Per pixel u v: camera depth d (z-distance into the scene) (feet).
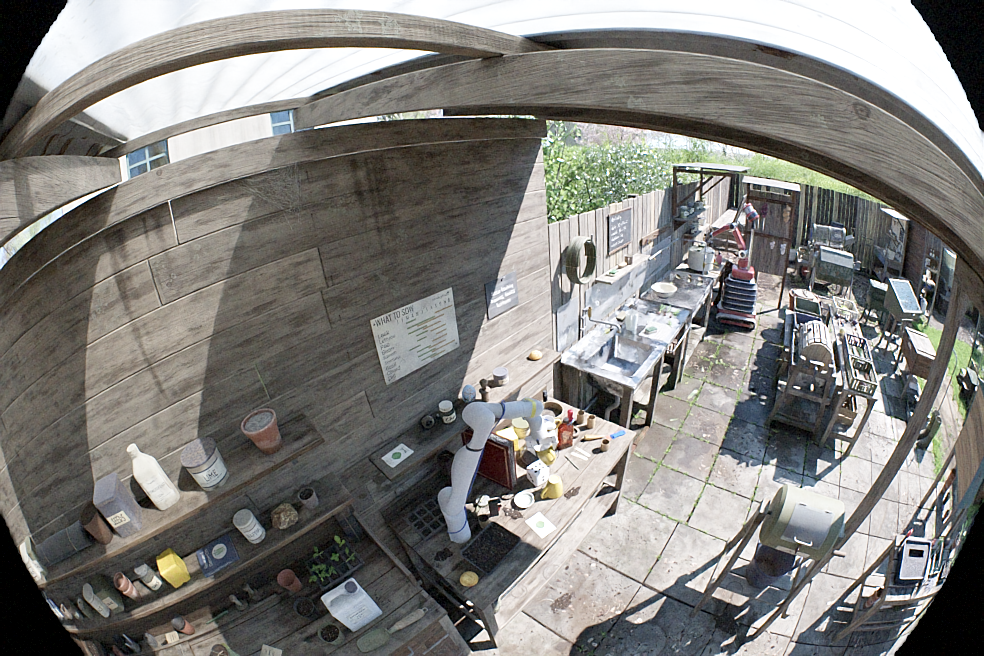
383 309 4.534
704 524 6.630
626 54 0.984
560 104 1.251
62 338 1.621
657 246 12.468
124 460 2.255
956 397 4.763
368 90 2.034
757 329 13.979
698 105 0.907
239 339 3.242
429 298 5.018
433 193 4.668
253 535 3.161
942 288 10.790
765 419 9.127
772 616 3.467
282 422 3.771
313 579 3.545
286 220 3.361
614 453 6.104
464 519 4.628
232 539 3.187
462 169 4.919
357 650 2.921
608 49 1.018
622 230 9.771
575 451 6.311
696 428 9.542
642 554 6.372
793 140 0.734
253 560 2.990
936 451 4.057
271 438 3.217
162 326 2.573
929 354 5.907
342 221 3.843
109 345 2.117
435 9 0.993
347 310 4.154
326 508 3.801
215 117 2.326
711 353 12.949
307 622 3.188
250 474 2.986
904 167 0.447
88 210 1.629
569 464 6.033
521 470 6.049
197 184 2.473
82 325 1.832
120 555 1.954
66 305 1.641
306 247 3.603
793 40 0.651
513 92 1.362
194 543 2.908
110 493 1.789
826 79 0.771
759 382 10.777
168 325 2.623
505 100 1.406
